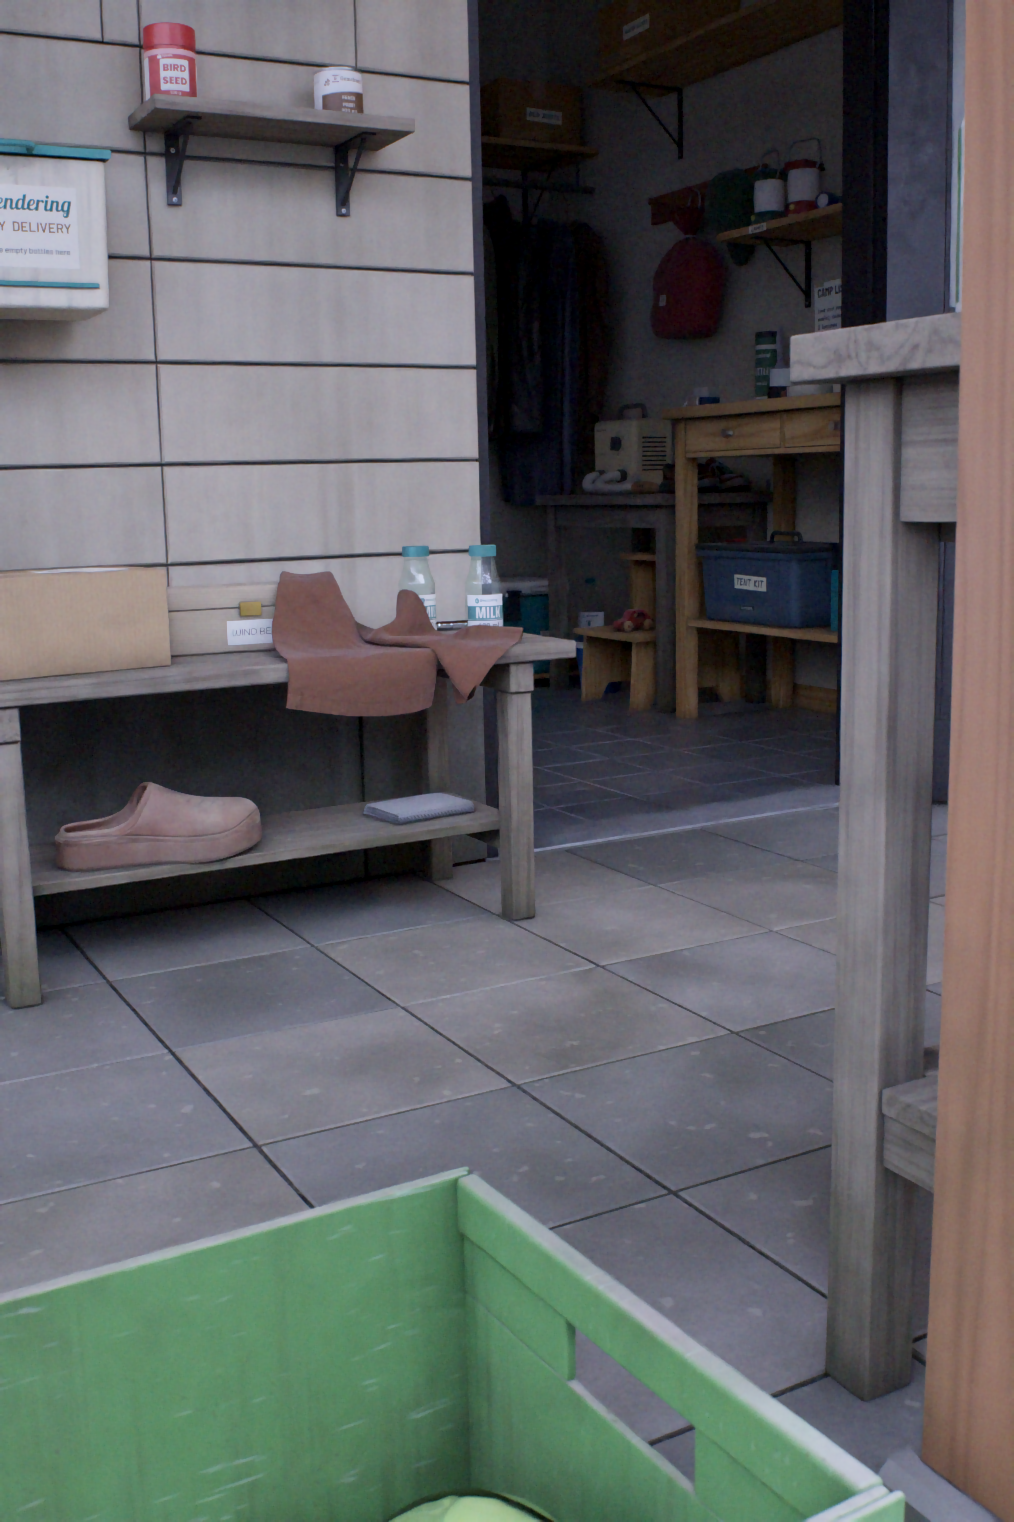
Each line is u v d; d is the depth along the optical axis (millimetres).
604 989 1941
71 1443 769
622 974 2000
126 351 2200
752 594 3880
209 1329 801
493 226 4767
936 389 899
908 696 965
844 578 979
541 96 4816
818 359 941
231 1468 820
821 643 4201
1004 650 635
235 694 2361
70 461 2184
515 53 5067
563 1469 802
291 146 2273
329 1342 842
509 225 4688
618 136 4802
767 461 4323
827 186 3974
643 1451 731
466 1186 859
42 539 2181
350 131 2203
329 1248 833
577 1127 1533
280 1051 1749
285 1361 829
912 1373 1082
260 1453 829
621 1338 728
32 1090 1645
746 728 3971
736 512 4287
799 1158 1439
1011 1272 667
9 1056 1749
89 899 2295
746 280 4317
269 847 2114
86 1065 1717
